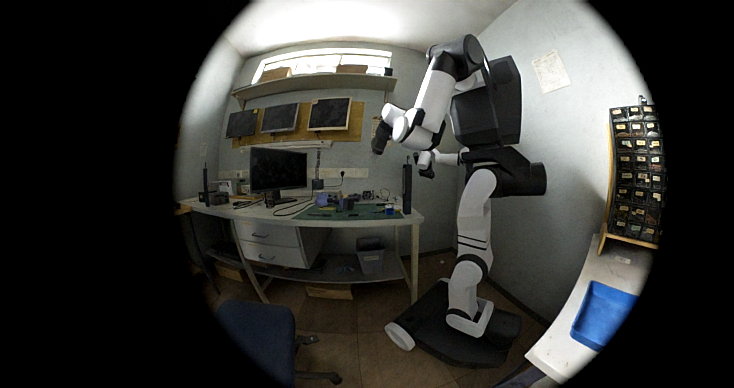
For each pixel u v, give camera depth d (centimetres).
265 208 52.4
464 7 59.5
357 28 83.2
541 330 35.4
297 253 48.8
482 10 58.2
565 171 50.5
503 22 59.2
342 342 39.5
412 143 38.1
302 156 88.4
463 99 38.6
